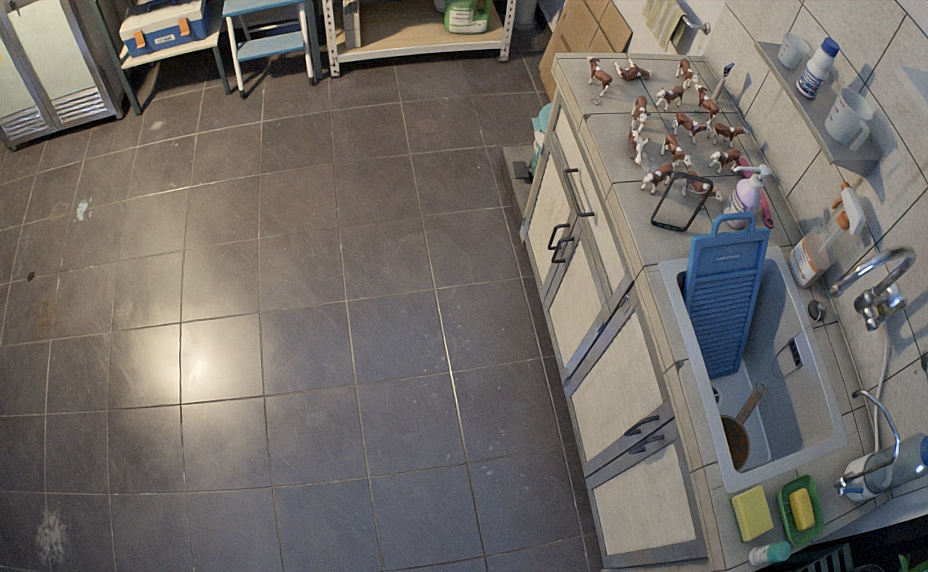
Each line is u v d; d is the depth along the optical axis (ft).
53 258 6.549
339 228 6.913
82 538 4.926
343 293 6.511
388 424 5.839
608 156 3.989
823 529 2.753
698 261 3.531
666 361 3.398
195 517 5.220
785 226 3.807
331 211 7.021
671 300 3.464
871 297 2.740
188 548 5.052
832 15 2.880
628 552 4.256
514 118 7.880
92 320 6.173
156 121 7.714
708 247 3.493
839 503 2.827
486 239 6.921
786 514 2.807
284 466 5.564
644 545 3.942
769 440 3.821
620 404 4.285
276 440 5.687
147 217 6.898
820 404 3.229
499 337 6.344
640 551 3.991
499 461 5.704
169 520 5.171
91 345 6.020
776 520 2.802
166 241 6.737
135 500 5.226
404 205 7.100
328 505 5.406
